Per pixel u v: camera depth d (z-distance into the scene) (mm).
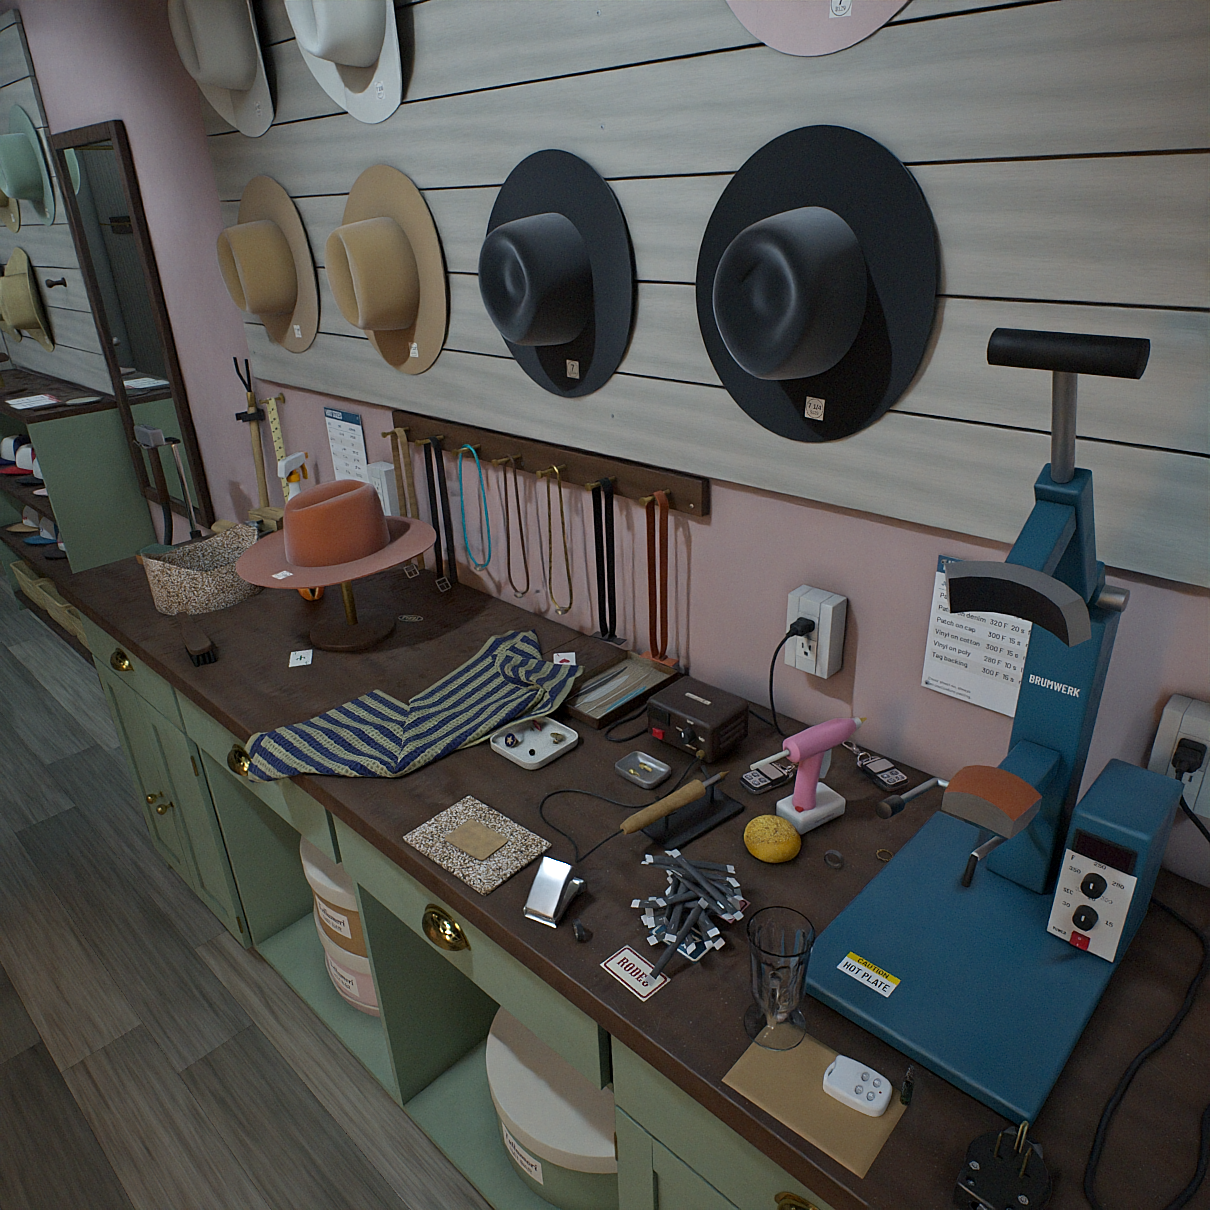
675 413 1382
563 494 1663
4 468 3817
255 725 1486
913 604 1227
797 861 1139
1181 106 827
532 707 1489
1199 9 794
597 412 1499
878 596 1262
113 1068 1942
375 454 2083
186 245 2408
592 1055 1061
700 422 1353
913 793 1033
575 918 1064
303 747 1404
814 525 1297
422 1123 1689
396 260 1667
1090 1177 757
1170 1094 829
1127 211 885
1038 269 959
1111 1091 834
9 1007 2102
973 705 1214
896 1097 838
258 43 1760
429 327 1735
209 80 1828
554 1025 1105
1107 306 927
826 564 1305
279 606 1924
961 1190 734
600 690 1538
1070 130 895
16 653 3818
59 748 3123
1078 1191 752
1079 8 855
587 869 1140
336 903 1786
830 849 1157
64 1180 1717
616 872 1133
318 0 1466
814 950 969
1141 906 955
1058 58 881
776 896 1084
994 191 963
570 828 1215
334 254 1682
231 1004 2090
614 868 1140
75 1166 1742
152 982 2158
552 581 1775
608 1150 1446
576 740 1388
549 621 1806
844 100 1042
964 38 933
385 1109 1834
